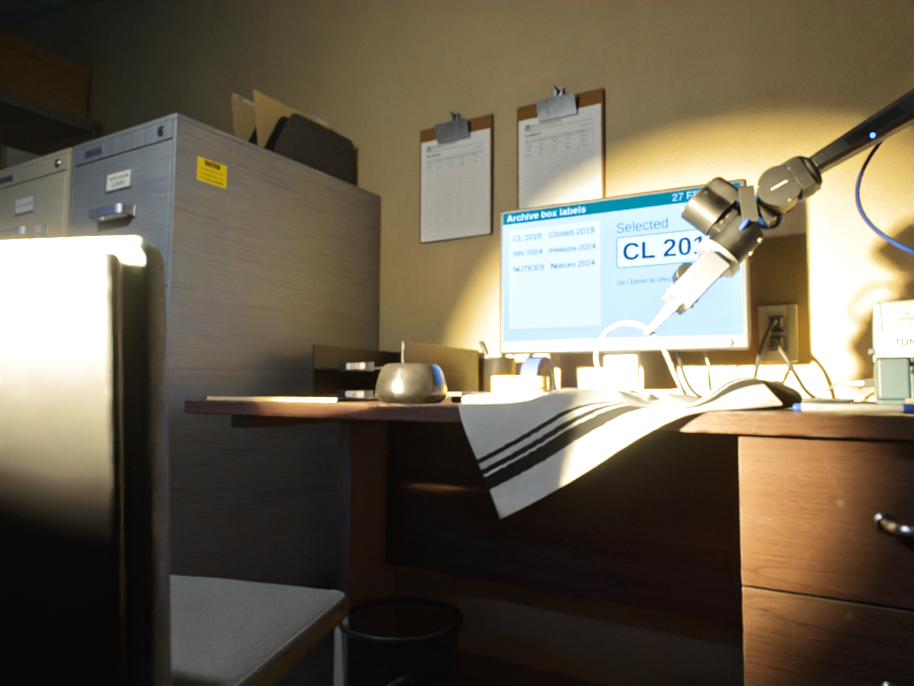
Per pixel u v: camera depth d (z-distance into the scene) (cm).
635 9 157.1
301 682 160.2
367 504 158.7
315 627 88.1
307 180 167.1
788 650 73.0
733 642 137.3
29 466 57.4
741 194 93.1
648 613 146.5
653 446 132.2
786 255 136.9
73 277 56.2
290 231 161.6
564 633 156.1
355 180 198.7
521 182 168.7
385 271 190.6
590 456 81.6
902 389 98.6
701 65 148.3
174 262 133.8
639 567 132.0
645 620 146.7
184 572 133.7
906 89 127.9
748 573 75.6
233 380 145.6
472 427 91.4
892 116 86.7
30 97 256.2
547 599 158.8
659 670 144.5
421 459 160.4
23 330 57.3
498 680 163.7
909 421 67.0
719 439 125.9
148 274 58.3
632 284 130.8
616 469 135.7
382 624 162.2
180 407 134.0
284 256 159.6
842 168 132.7
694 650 141.1
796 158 89.8
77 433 56.4
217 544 140.7
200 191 139.7
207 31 239.7
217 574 140.5
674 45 151.7
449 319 178.3
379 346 190.0
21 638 57.8
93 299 55.9
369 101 197.9
